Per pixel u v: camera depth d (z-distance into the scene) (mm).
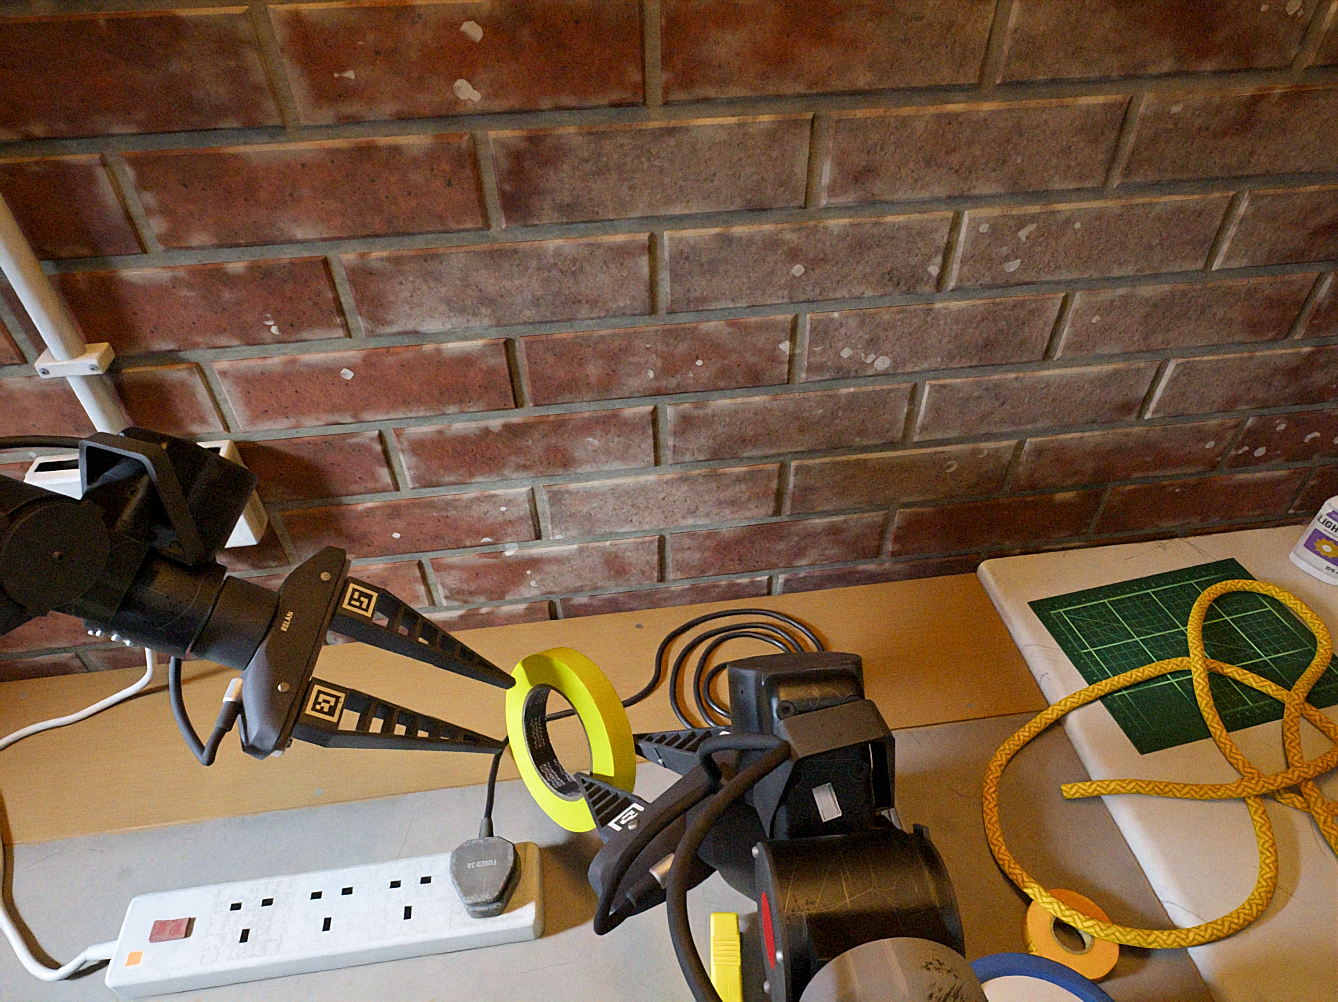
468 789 715
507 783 718
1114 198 633
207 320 596
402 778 724
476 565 792
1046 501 842
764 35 523
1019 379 732
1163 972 603
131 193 536
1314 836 658
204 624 464
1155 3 542
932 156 589
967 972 240
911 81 553
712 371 683
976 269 653
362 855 673
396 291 600
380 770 730
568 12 500
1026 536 873
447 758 737
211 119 511
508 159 551
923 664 806
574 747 744
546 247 594
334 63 501
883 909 260
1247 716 737
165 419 645
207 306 589
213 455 465
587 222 588
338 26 489
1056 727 753
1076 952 599
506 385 664
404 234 576
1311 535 846
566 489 744
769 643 827
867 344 686
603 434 711
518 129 542
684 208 589
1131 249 661
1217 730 715
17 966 615
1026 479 816
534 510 759
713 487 767
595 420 700
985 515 843
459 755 740
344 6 483
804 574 866
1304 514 917
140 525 435
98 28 473
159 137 517
